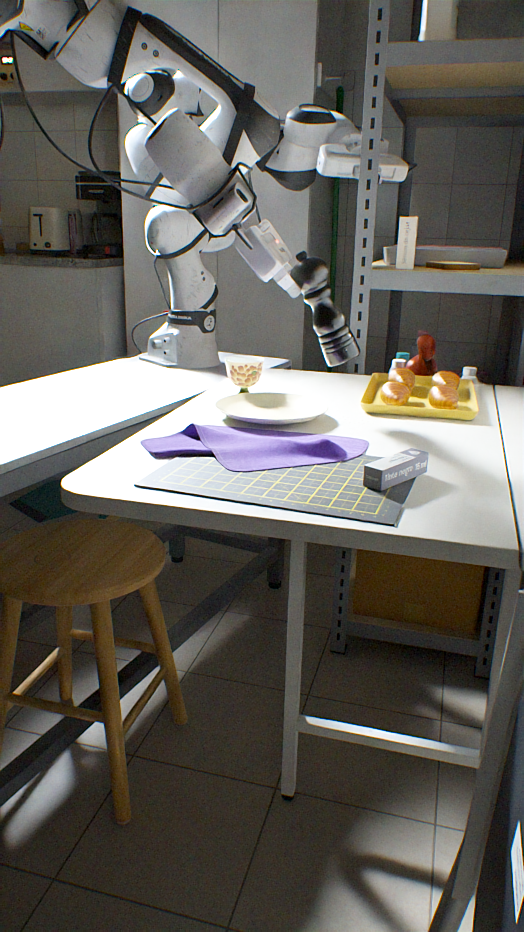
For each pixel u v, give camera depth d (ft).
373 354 9.837
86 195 9.127
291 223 8.022
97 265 8.436
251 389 4.330
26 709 5.153
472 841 2.190
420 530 2.349
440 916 2.450
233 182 3.408
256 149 3.577
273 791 4.461
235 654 5.878
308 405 3.810
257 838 4.115
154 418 4.563
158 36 3.291
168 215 5.362
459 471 2.935
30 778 4.039
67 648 5.023
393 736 4.091
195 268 5.623
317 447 3.051
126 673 4.844
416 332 9.593
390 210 9.223
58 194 10.376
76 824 4.180
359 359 5.138
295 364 8.499
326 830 4.182
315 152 5.398
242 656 5.853
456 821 4.269
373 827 4.211
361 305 5.020
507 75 5.235
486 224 8.967
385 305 9.597
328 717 5.149
